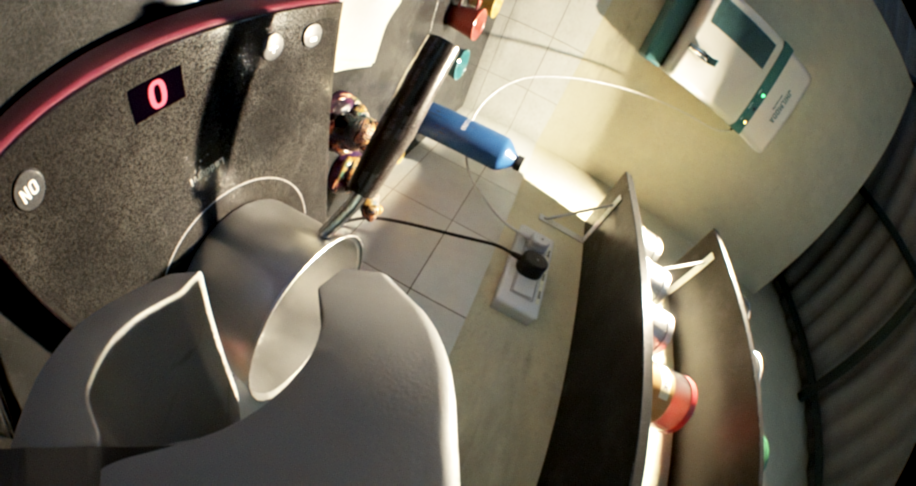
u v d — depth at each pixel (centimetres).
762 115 48.9
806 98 45.2
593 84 83.7
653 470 40.1
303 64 19.9
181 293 6.1
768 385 62.6
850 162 41.1
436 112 67.8
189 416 5.6
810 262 90.0
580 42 76.3
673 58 55.7
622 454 25.9
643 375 31.2
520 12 77.3
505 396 45.4
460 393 44.0
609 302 49.1
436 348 5.4
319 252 20.2
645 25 64.4
